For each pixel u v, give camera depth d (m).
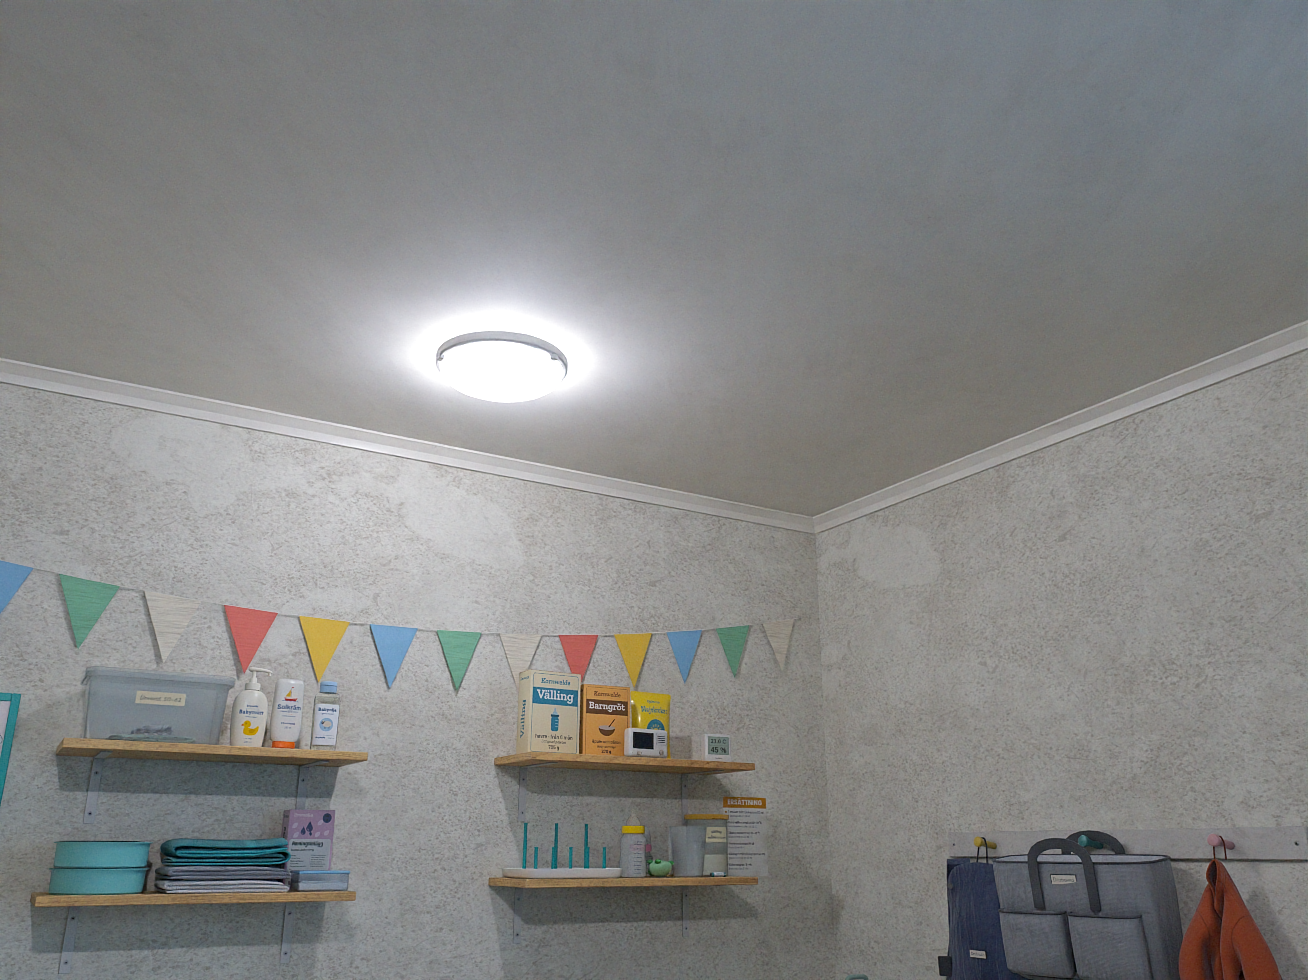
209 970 2.224
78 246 1.870
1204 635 2.232
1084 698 2.456
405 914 2.454
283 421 2.591
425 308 2.079
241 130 1.567
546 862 2.660
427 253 1.888
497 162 1.637
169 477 2.446
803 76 1.453
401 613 2.640
